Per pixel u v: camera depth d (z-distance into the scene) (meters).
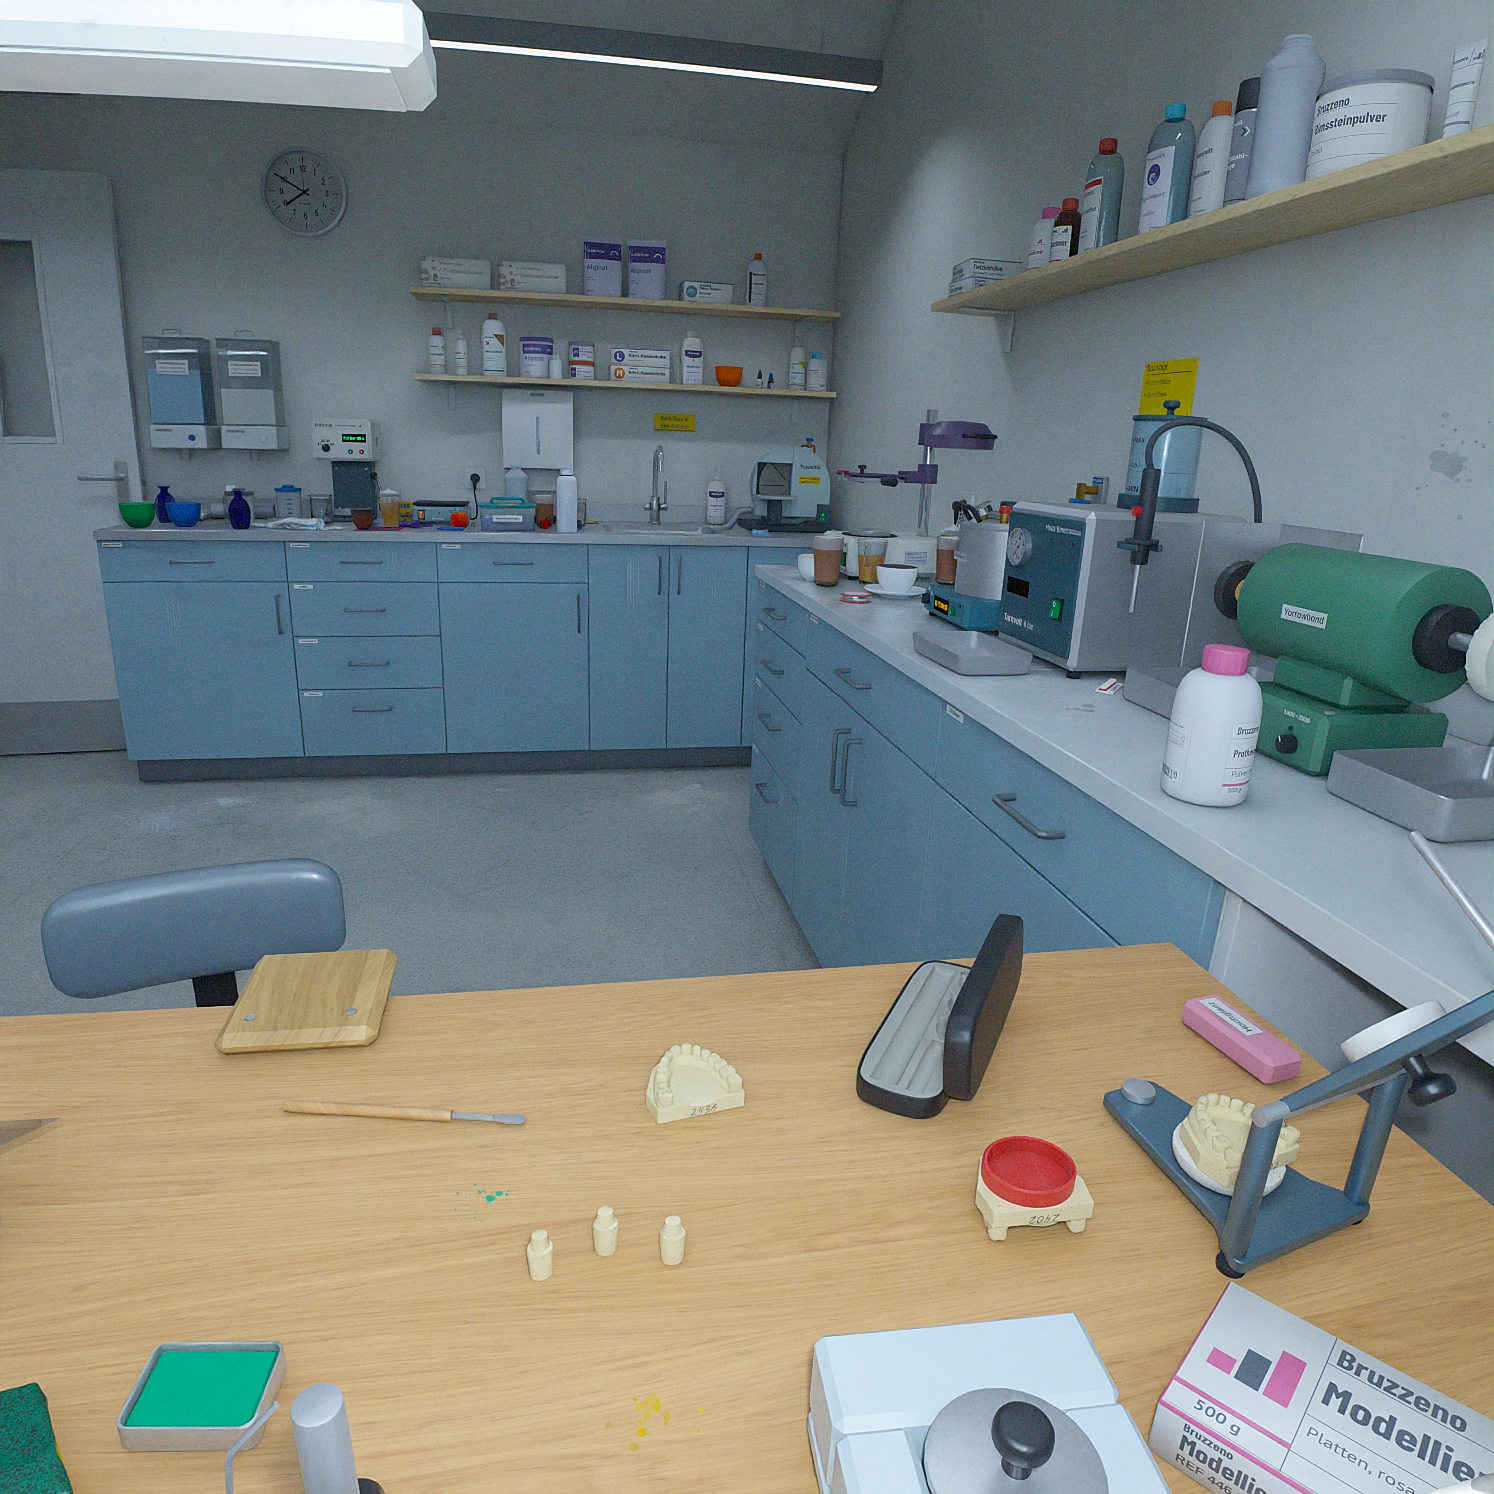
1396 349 1.324
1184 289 1.777
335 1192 0.553
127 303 3.445
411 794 3.425
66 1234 0.509
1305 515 1.508
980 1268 0.519
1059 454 2.246
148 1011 0.716
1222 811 0.935
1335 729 1.029
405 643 3.413
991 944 0.704
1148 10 1.834
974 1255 0.528
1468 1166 1.051
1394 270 1.319
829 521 4.094
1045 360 2.293
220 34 0.328
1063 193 2.181
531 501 3.939
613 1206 0.554
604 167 3.619
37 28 0.317
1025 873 1.233
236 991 1.025
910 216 3.100
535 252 3.663
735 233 3.779
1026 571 1.570
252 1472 0.394
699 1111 0.630
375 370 3.680
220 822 3.110
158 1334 0.455
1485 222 1.177
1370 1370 0.423
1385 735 1.046
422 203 3.538
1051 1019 0.757
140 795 3.308
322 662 3.377
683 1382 0.447
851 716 1.933
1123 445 1.992
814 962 2.414
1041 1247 0.534
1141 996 0.794
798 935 2.545
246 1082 0.643
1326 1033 0.939
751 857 3.016
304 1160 0.576
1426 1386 0.415
